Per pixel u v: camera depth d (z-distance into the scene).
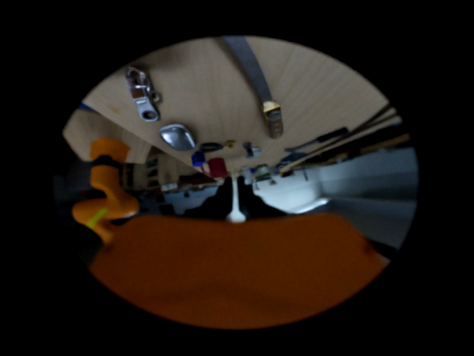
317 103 0.079
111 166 0.153
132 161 0.337
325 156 1.600
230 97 0.083
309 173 2.102
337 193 1.624
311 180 2.085
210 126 0.151
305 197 2.047
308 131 0.197
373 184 0.668
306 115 0.123
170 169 1.332
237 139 0.230
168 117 0.094
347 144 1.039
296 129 0.190
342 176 1.406
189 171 1.348
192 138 0.162
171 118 0.098
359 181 0.986
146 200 1.798
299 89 0.058
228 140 0.227
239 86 0.063
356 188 1.073
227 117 0.132
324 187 2.064
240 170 0.761
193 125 0.135
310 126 0.168
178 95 0.059
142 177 1.279
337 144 0.302
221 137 0.205
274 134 0.186
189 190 1.897
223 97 0.081
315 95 0.061
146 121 0.081
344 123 0.119
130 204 0.195
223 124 0.152
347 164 1.202
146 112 0.064
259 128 0.184
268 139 0.251
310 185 2.091
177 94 0.057
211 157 0.337
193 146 0.190
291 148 0.356
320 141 0.230
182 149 0.187
